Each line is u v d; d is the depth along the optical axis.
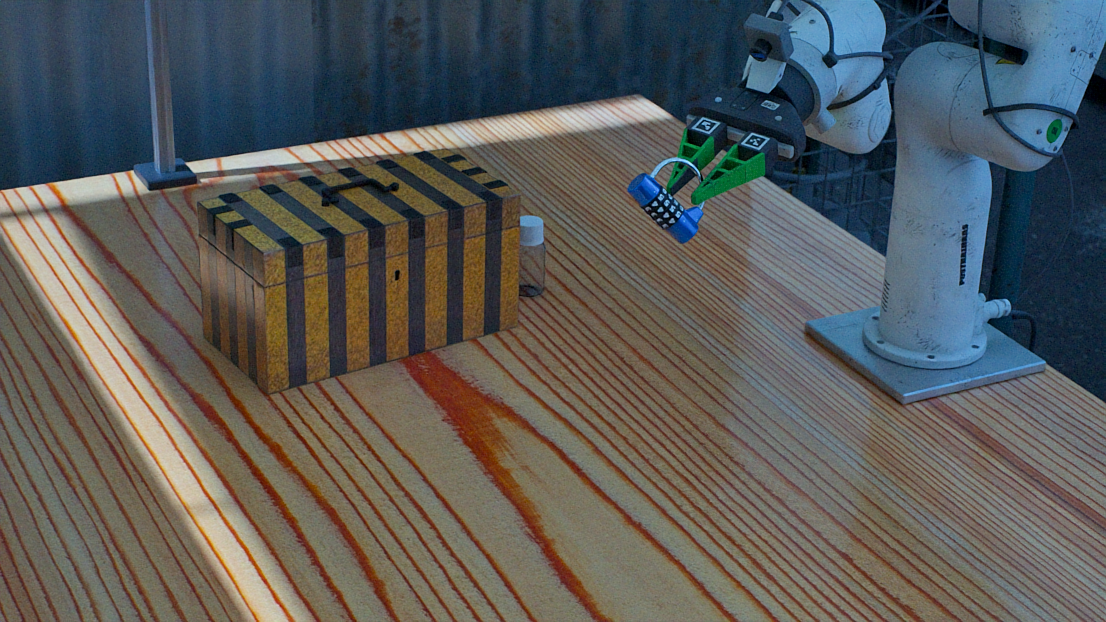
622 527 1.796
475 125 2.652
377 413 1.965
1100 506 1.851
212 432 1.923
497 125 2.655
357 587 1.701
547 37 2.822
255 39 2.620
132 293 2.182
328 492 1.833
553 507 1.822
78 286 2.193
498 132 2.633
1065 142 5.115
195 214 2.372
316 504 1.815
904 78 1.979
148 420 1.940
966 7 1.951
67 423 1.930
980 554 1.774
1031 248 4.530
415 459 1.890
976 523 1.819
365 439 1.920
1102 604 1.711
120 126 2.607
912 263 2.030
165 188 2.436
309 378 2.011
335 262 1.974
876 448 1.933
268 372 1.980
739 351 2.104
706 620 1.673
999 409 2.009
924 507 1.841
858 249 2.340
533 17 2.783
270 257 1.929
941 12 6.030
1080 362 4.045
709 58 2.935
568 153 2.575
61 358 2.046
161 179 2.431
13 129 2.537
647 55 2.901
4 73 2.505
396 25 2.715
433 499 1.828
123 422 1.935
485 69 2.792
